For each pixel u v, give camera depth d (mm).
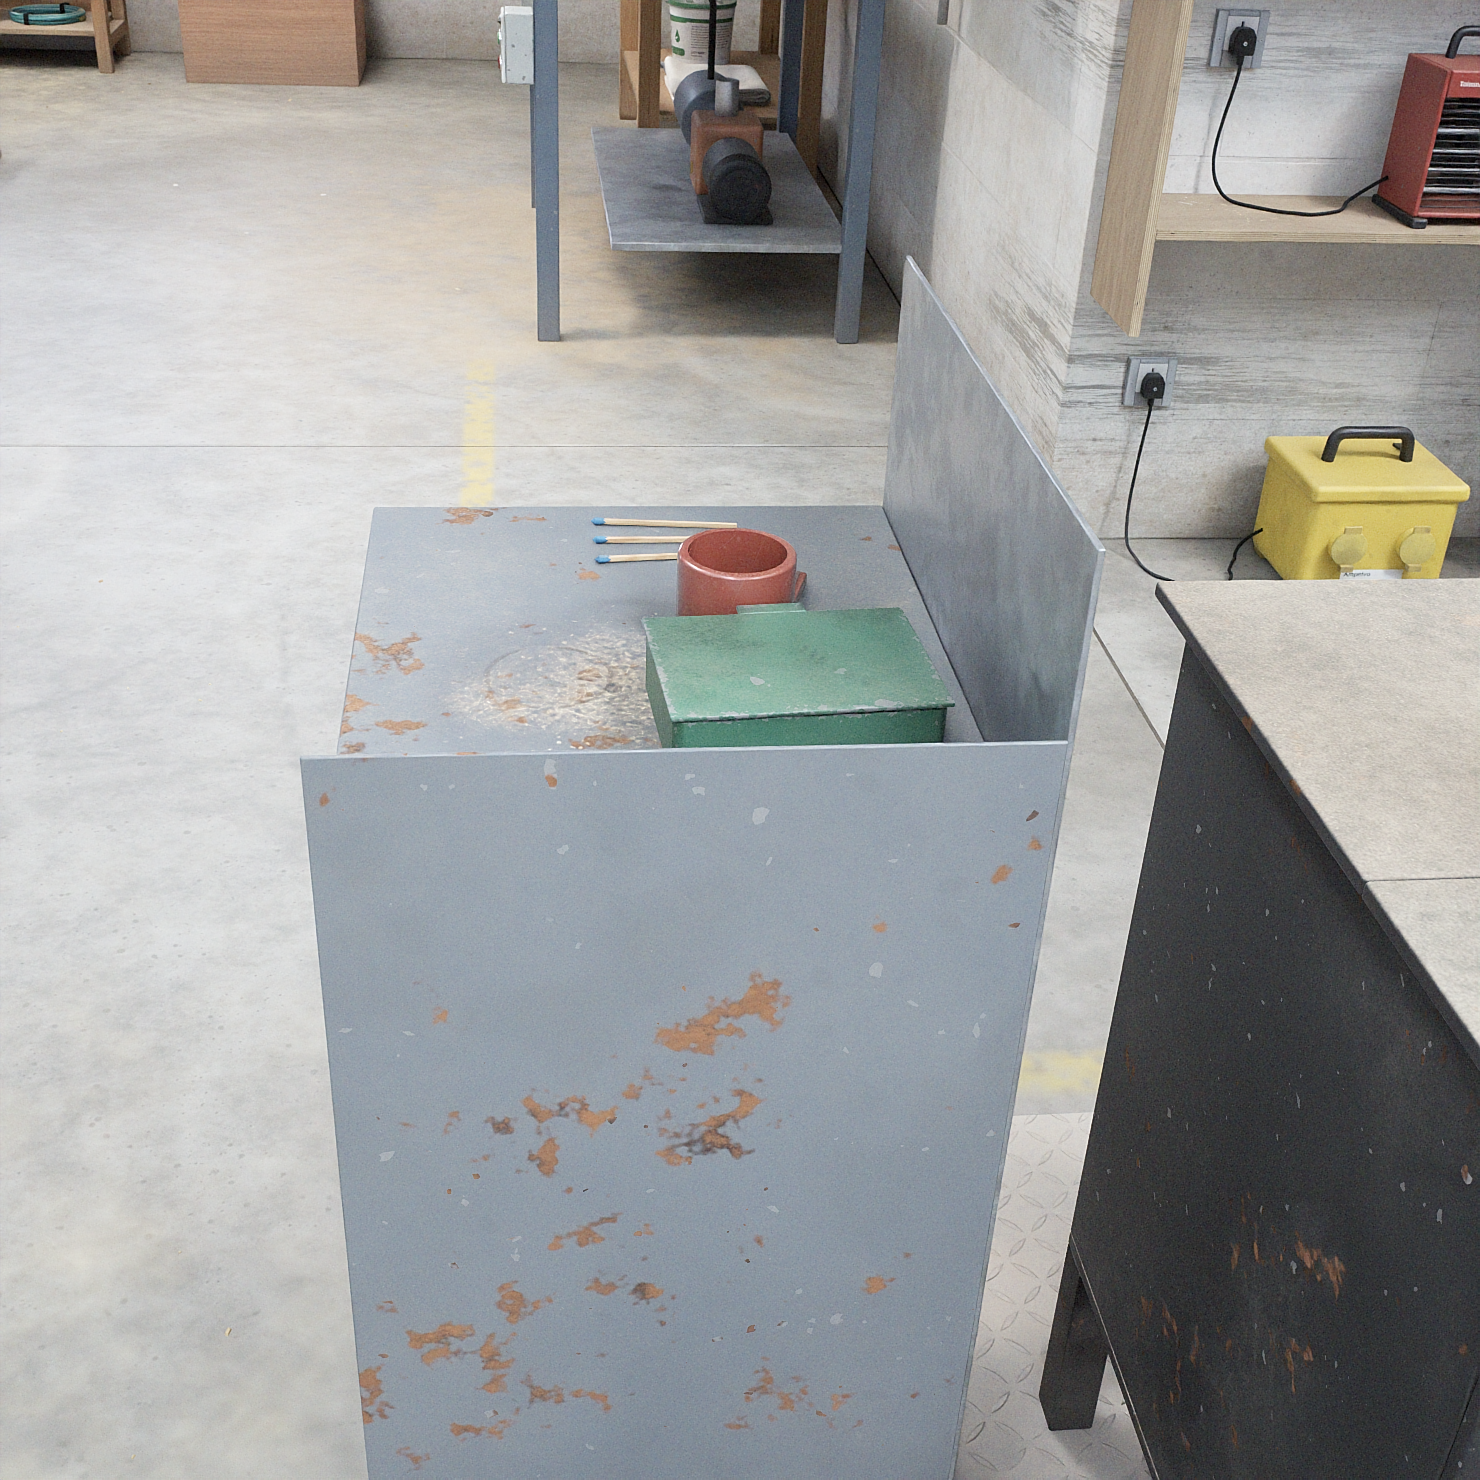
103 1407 1576
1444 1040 889
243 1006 2044
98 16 6136
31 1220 1757
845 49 5058
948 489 1093
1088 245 2967
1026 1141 1907
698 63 5697
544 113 3786
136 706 2600
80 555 3011
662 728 982
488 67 6623
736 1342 1053
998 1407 1613
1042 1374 1647
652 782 845
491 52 6713
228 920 2179
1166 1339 1290
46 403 3587
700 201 4233
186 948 2129
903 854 883
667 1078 941
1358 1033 981
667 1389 1067
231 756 2496
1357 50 2851
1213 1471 1205
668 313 4254
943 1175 1001
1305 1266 1054
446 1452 1074
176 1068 1951
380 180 5176
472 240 4699
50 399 3607
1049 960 2185
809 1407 1090
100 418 3533
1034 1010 2102
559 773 837
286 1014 2035
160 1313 1667
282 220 4779
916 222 4202
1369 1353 975
